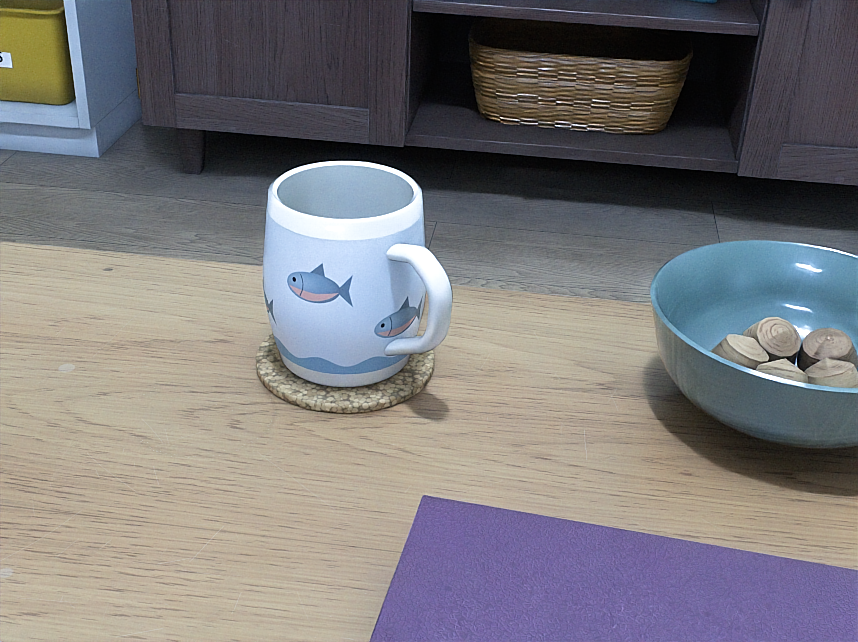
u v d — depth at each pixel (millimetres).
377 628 402
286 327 565
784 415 512
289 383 584
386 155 2069
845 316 617
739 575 433
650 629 407
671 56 1999
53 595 454
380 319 555
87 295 665
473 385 598
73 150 2006
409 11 1738
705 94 2061
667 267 592
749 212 1909
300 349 568
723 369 515
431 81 2068
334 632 442
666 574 432
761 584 429
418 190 562
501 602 416
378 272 543
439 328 535
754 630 408
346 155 2061
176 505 505
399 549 485
